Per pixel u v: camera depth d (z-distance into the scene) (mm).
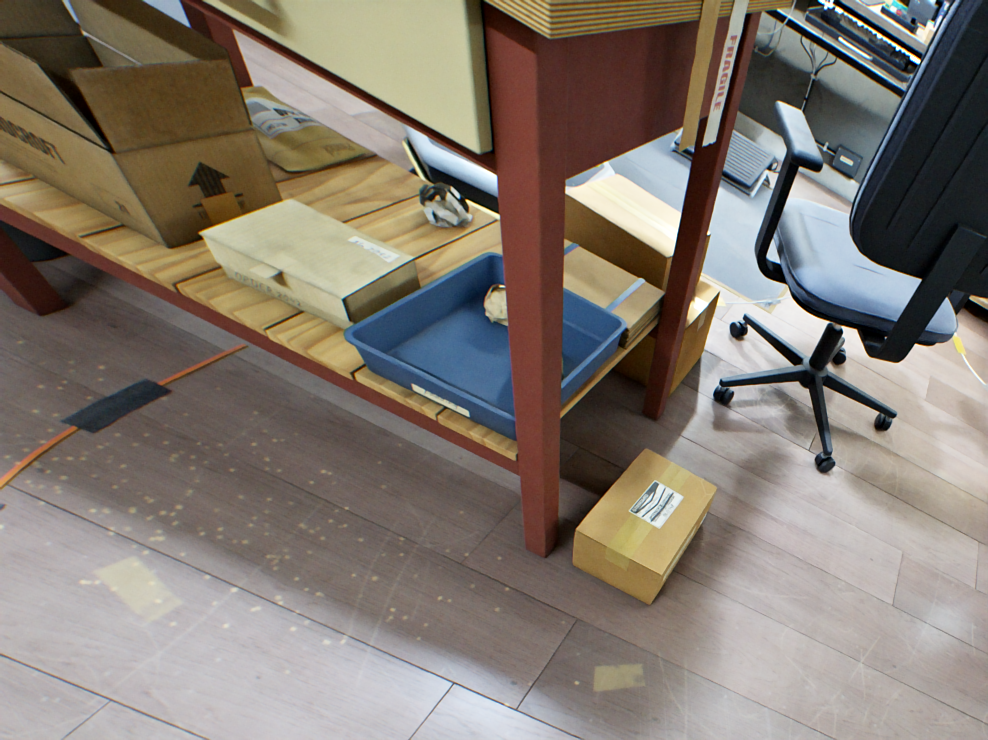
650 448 1264
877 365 1885
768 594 1156
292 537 865
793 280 1103
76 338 911
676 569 1103
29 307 894
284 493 898
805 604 1178
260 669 754
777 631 1112
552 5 339
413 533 942
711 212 933
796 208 1232
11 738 629
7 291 877
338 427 1000
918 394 1880
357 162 1014
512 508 1042
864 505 1439
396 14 379
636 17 425
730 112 789
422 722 791
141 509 808
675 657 996
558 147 458
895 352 1117
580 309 952
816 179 2686
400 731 775
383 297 807
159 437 873
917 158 799
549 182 470
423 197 992
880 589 1288
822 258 1137
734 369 1559
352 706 770
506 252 521
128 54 752
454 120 422
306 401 1005
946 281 988
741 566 1170
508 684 864
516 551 994
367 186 987
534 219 485
